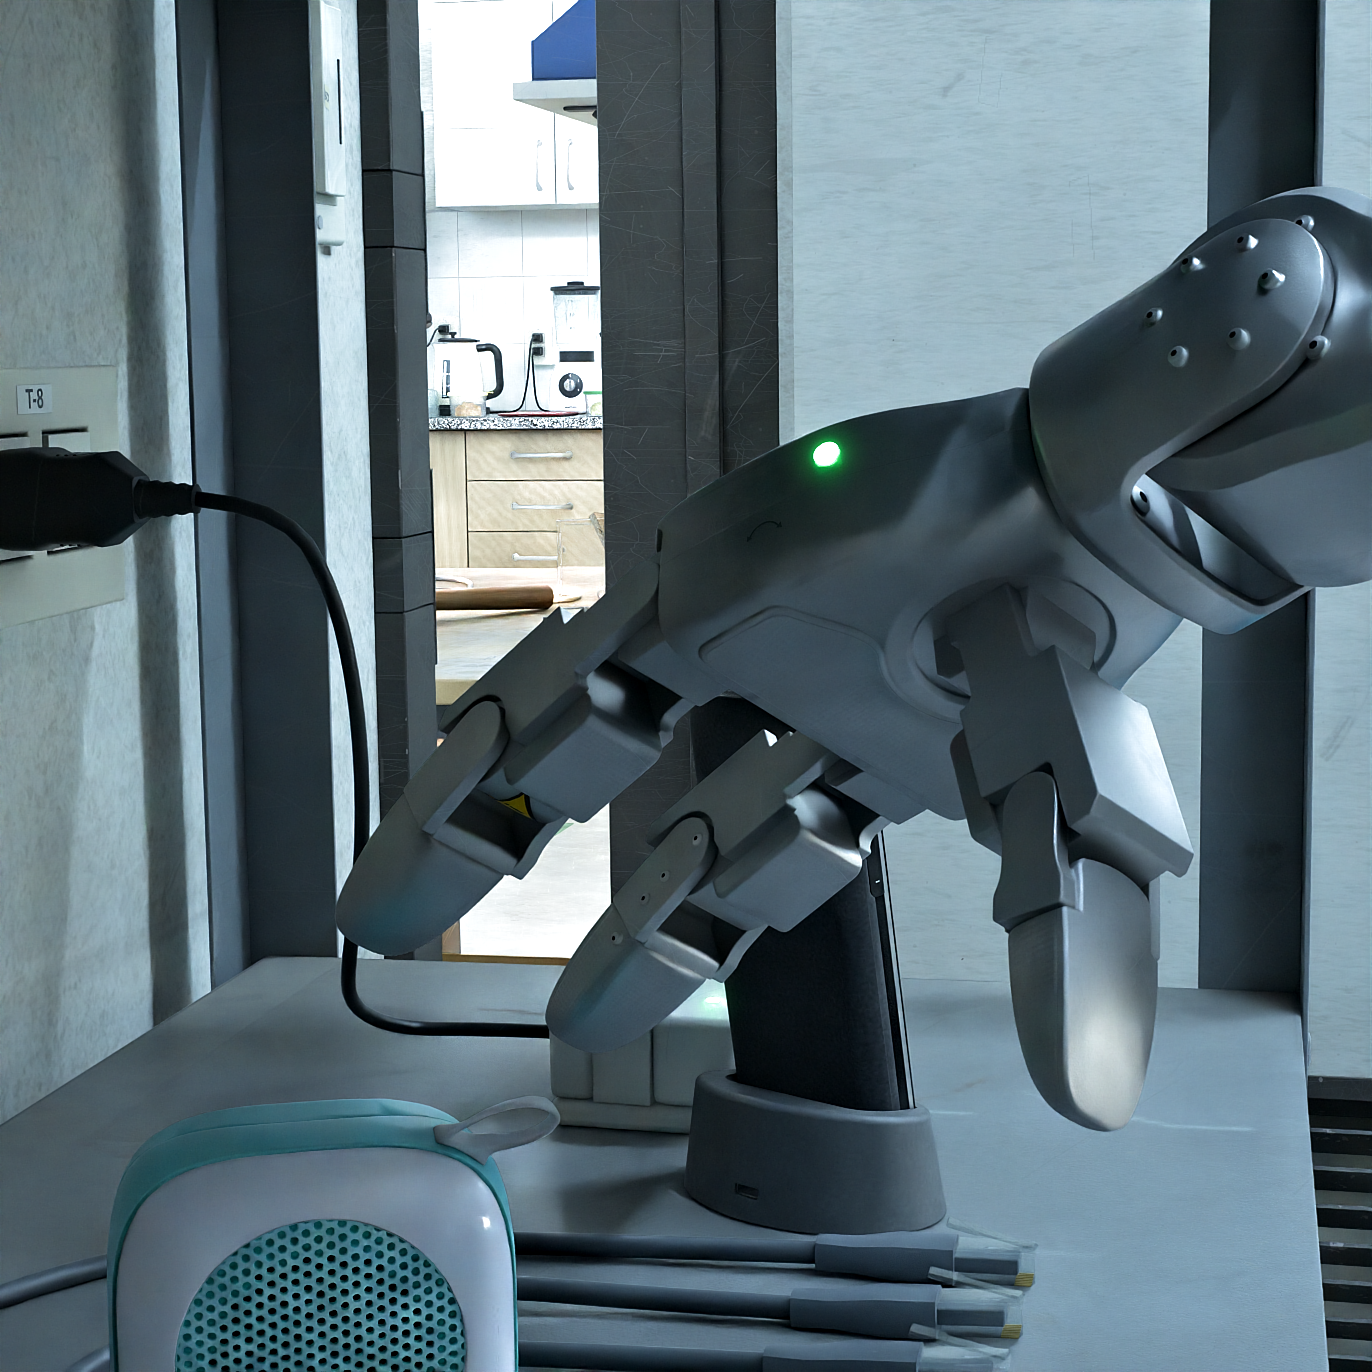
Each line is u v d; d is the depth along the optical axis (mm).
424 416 1203
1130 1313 605
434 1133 495
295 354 944
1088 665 470
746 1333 596
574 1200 691
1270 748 892
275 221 939
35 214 846
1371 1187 2066
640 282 2132
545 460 7444
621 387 2146
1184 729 2029
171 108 951
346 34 1134
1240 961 903
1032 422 449
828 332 2055
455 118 7633
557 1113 496
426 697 1212
